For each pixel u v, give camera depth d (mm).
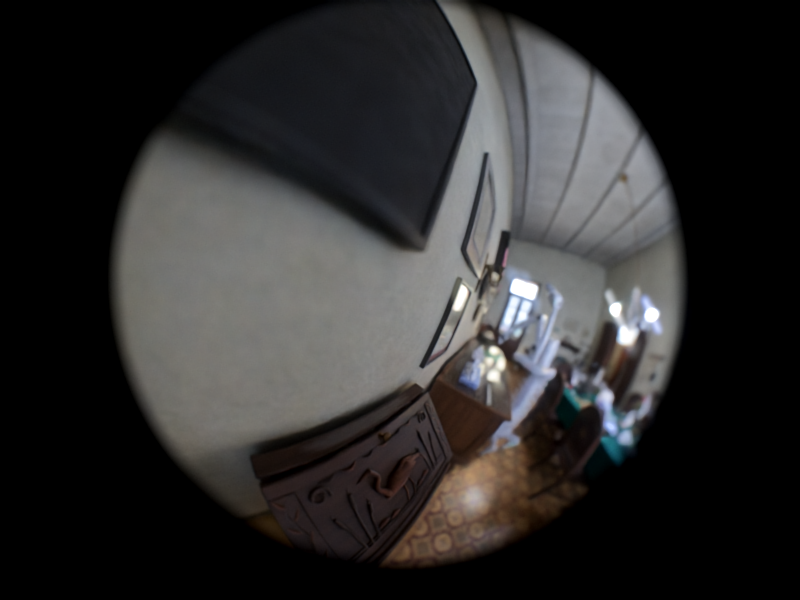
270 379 107
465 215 363
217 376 60
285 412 123
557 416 683
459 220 339
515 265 4270
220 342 66
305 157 60
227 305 70
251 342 90
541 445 612
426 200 168
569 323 2686
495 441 687
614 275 1567
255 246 81
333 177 78
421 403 331
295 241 105
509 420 398
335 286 149
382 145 99
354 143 82
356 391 232
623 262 1207
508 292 4264
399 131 104
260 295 92
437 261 306
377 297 202
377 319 216
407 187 138
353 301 173
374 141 92
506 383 755
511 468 460
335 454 128
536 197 2229
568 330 2666
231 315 74
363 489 96
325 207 115
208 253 53
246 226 71
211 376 55
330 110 57
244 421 75
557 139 852
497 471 471
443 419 616
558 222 2371
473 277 643
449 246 332
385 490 105
